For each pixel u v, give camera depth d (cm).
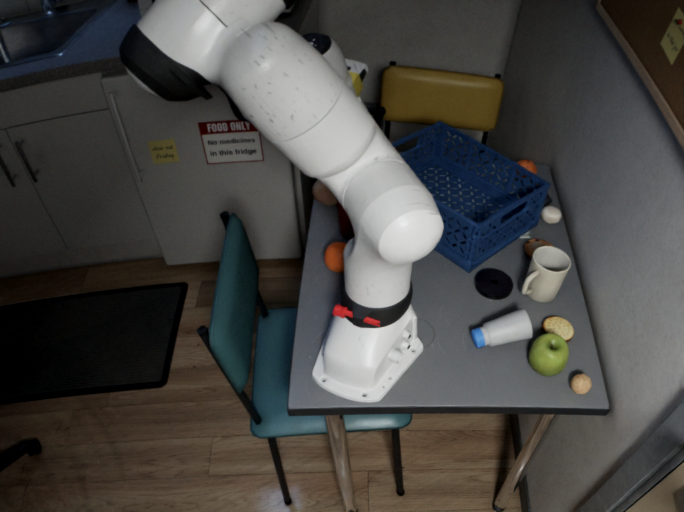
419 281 103.1
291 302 180.0
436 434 173.3
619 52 83.1
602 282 102.9
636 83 79.1
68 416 147.2
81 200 134.6
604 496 105.2
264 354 119.3
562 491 133.2
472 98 134.5
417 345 96.2
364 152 54.2
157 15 32.8
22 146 107.5
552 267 106.1
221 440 157.0
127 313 164.0
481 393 96.5
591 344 106.3
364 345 85.1
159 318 166.1
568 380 101.7
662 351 82.4
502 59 165.6
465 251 101.8
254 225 162.8
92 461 144.6
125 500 143.5
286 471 158.3
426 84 129.0
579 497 122.0
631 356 93.2
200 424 157.1
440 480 168.0
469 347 99.6
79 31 95.2
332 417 102.1
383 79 127.7
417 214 59.8
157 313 166.6
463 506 166.6
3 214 126.7
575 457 123.5
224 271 87.9
